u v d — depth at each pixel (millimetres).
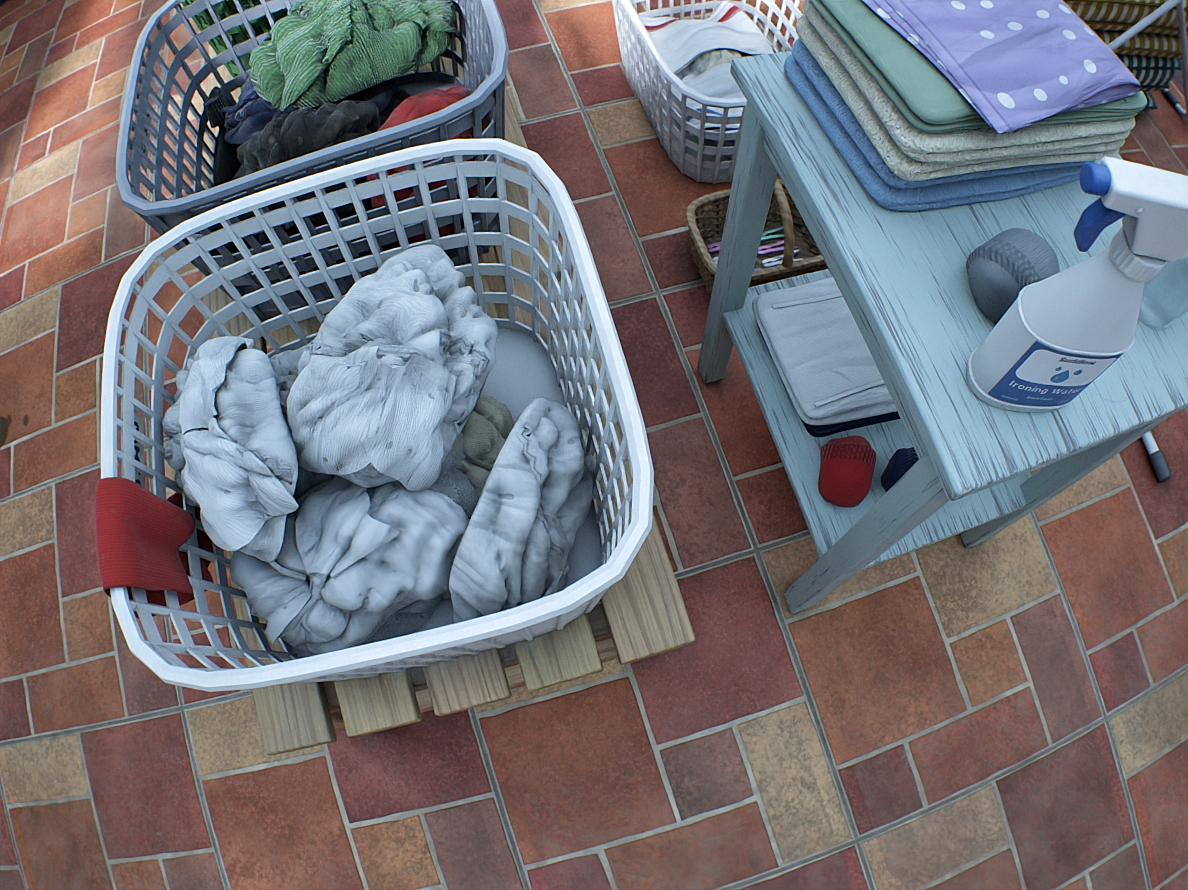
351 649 475
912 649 1082
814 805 1006
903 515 651
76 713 1033
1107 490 1164
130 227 1369
